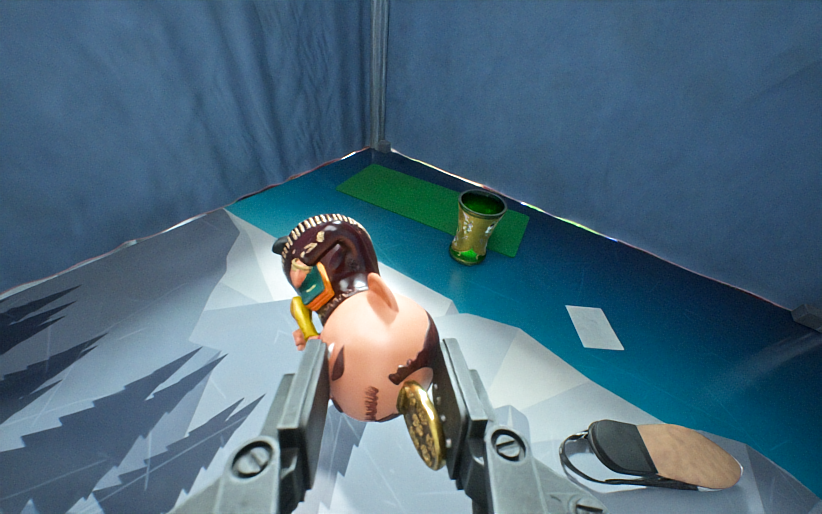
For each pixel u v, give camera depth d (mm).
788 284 714
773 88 576
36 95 472
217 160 737
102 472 375
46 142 504
